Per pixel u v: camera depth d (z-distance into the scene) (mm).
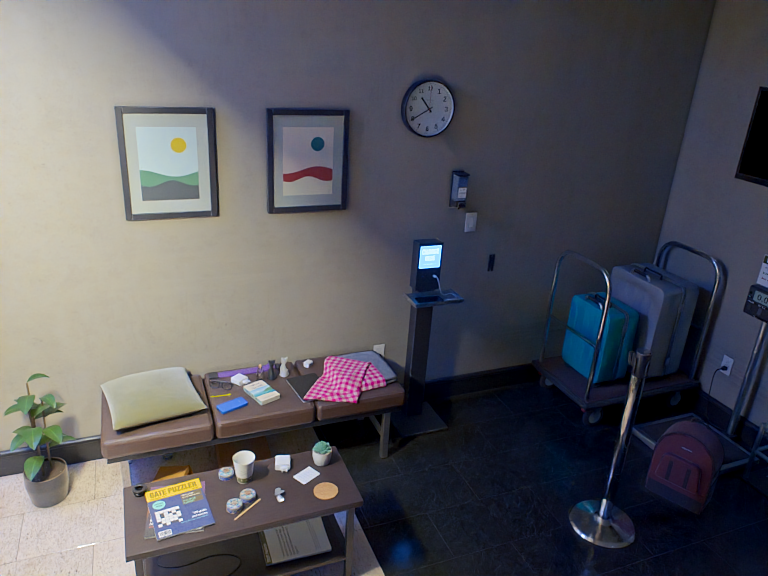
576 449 3714
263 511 2470
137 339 3211
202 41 2806
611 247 4235
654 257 4430
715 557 2999
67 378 3149
